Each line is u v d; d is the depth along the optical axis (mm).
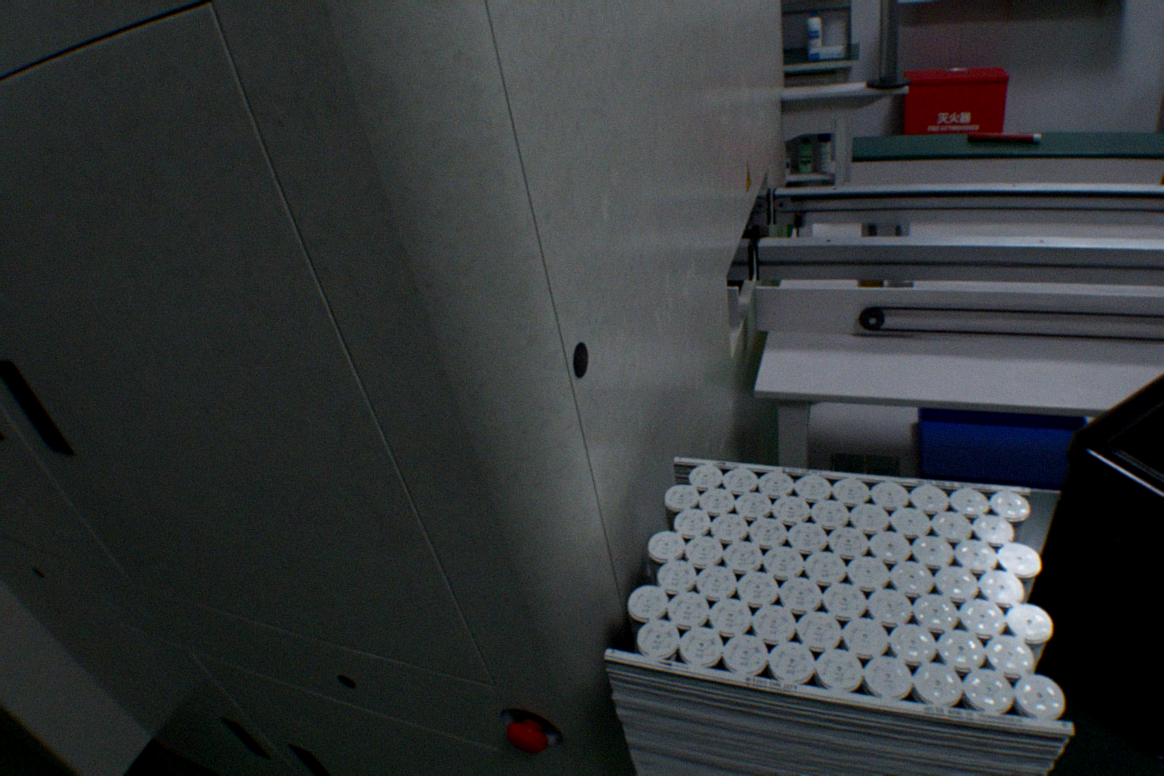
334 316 389
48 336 513
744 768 471
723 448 958
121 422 549
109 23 317
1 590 1061
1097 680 520
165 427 526
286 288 386
